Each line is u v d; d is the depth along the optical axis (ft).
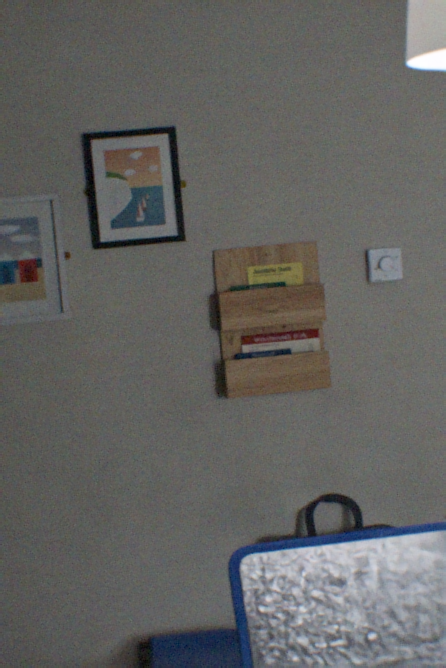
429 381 11.092
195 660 10.351
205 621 11.101
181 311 10.757
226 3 10.503
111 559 10.935
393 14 10.680
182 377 10.824
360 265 10.897
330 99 10.700
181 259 10.706
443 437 11.167
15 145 10.432
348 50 10.670
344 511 11.136
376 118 10.765
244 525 11.042
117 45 10.437
